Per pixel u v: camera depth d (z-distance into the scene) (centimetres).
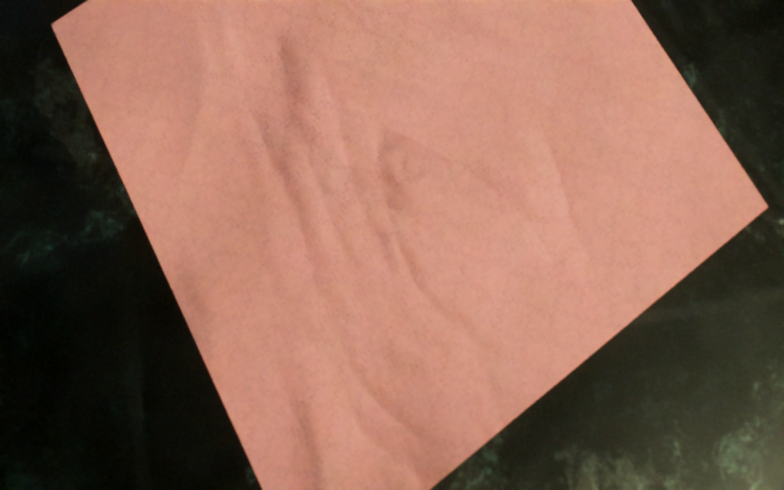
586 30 45.3
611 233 42.3
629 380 40.4
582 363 40.6
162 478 39.2
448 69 44.7
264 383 40.3
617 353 40.8
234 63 44.8
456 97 44.3
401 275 41.7
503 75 44.6
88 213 42.7
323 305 41.3
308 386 40.3
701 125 43.8
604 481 39.2
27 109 44.2
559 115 44.0
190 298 41.4
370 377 40.4
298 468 39.2
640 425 39.9
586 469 39.3
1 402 40.2
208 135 43.7
